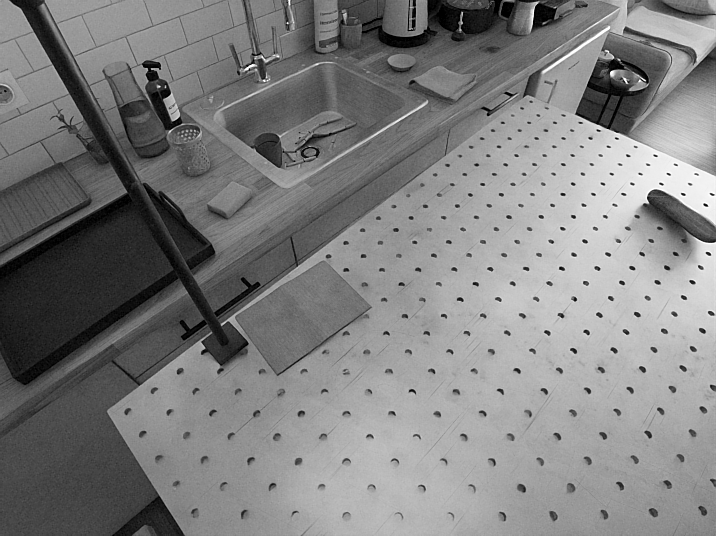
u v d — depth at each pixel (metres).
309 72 1.330
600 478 0.587
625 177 0.981
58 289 0.800
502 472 0.598
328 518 0.569
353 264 0.842
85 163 1.055
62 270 0.829
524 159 1.030
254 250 0.866
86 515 1.041
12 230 0.910
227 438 0.639
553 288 0.792
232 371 0.707
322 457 0.619
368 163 1.017
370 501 0.581
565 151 1.047
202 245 0.860
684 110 2.711
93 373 0.739
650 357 0.699
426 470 0.603
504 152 1.049
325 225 1.070
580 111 2.386
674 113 2.690
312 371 0.704
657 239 0.860
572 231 0.880
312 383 0.691
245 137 1.291
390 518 0.567
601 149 1.049
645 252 0.840
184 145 0.929
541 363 0.700
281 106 1.324
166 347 0.901
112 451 0.970
